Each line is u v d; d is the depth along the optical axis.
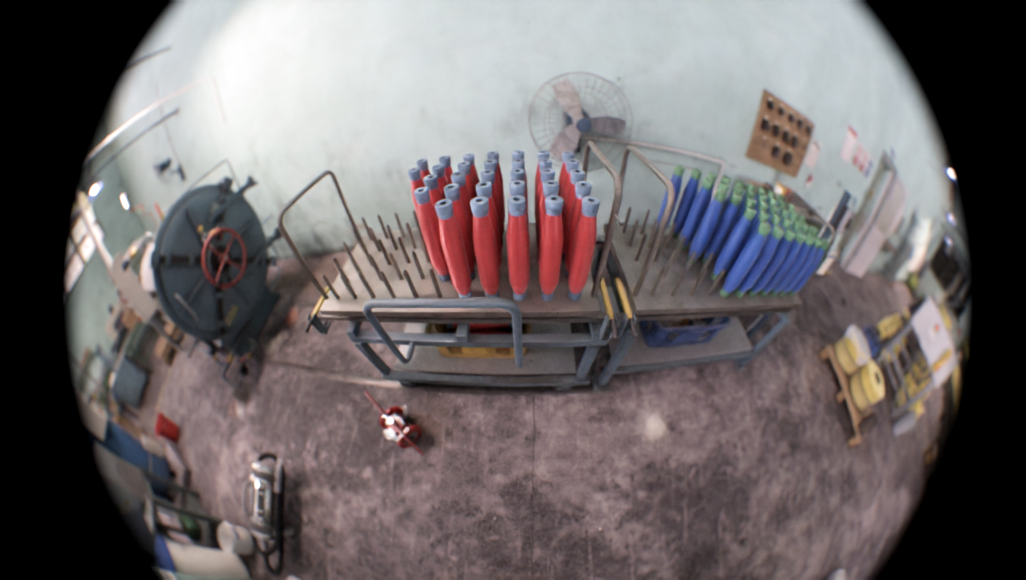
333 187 1.705
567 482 1.016
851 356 0.862
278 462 0.816
